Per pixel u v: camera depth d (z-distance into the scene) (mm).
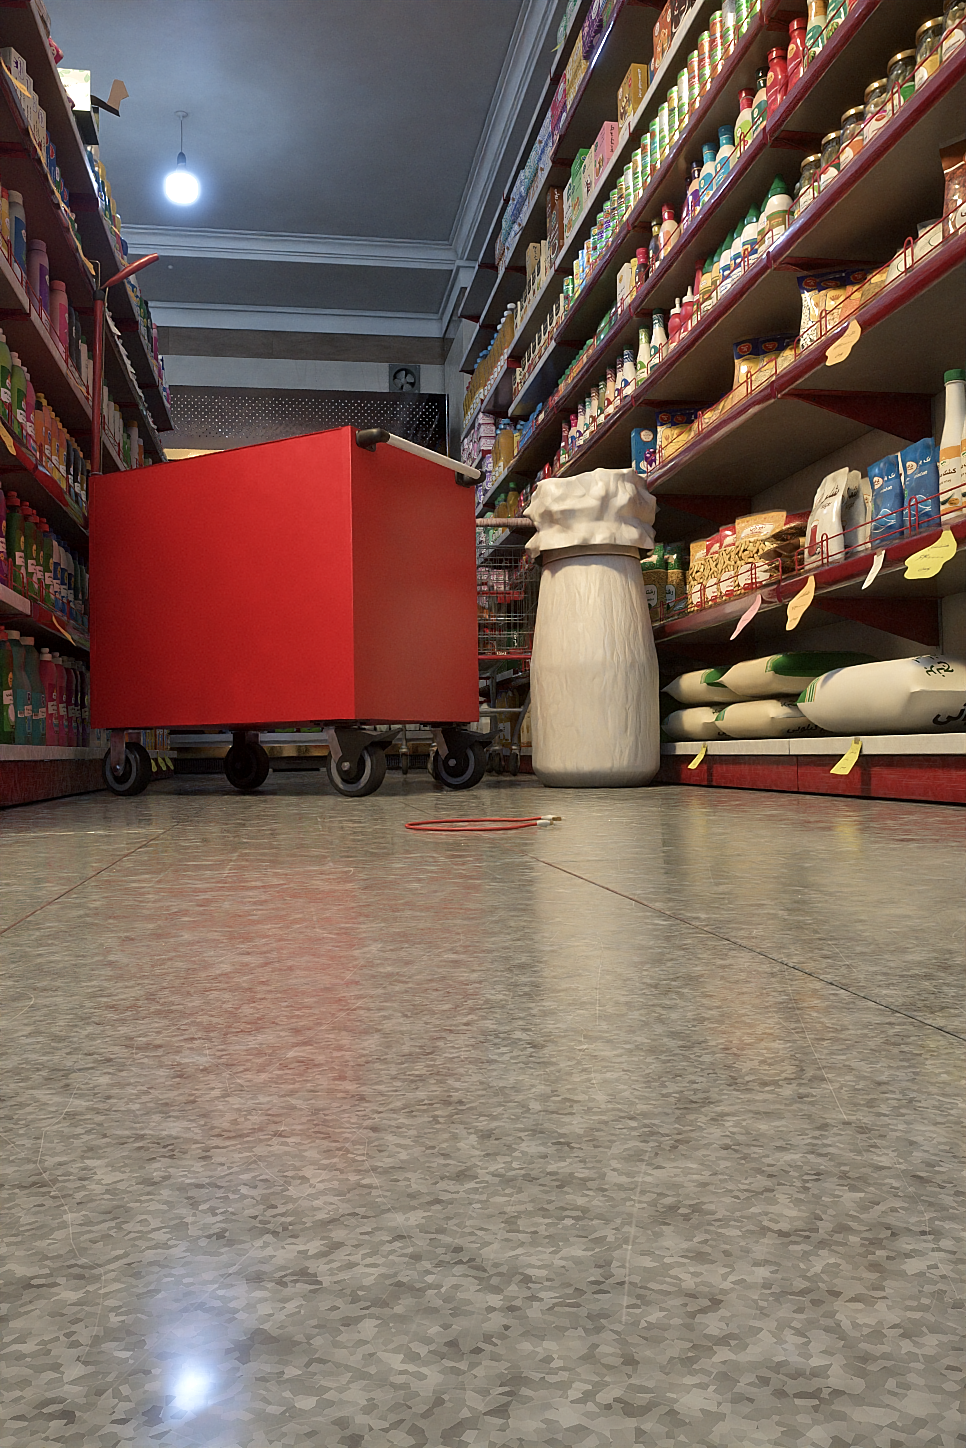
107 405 3999
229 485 2928
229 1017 455
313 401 7251
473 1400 183
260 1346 201
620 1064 377
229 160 6245
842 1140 300
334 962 572
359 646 2740
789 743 2434
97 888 916
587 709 3029
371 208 6833
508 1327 206
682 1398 182
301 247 7211
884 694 2061
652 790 2824
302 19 5052
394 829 1561
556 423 4633
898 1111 323
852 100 2339
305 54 5307
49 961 588
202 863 1116
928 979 502
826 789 2307
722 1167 283
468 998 483
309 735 7166
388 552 2862
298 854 1197
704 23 2951
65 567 3226
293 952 603
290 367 7994
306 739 7162
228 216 6896
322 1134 313
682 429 3368
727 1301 214
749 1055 385
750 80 2719
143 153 6151
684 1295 217
